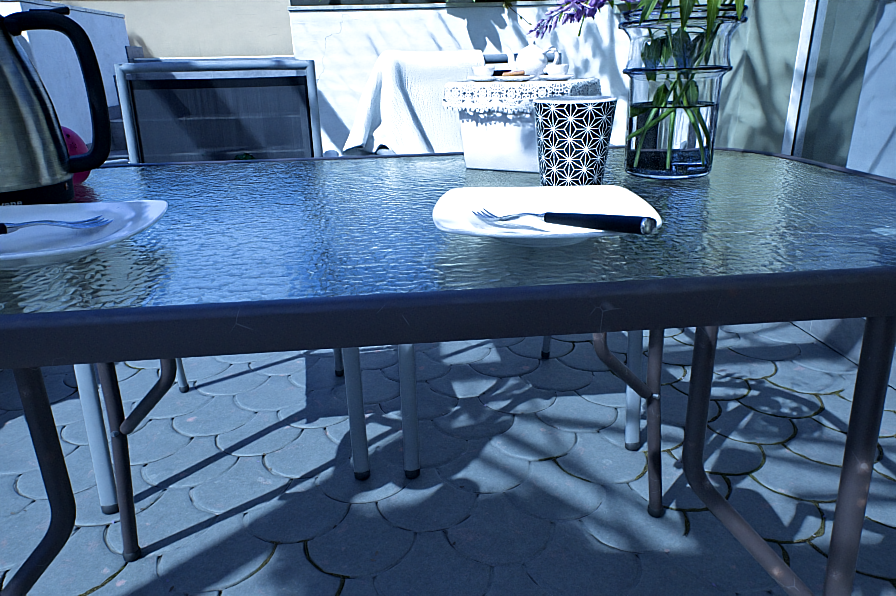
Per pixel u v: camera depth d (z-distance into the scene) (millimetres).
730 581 1127
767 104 2425
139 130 1551
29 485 1443
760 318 457
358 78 3365
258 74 4608
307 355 2032
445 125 1647
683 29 679
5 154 694
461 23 3318
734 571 1148
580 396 1744
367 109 1589
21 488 1434
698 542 1216
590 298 441
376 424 1633
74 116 3654
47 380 1919
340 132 3448
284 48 5452
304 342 434
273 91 1588
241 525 1294
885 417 1608
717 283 448
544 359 1955
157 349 427
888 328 585
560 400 1721
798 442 1515
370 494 1372
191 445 1569
